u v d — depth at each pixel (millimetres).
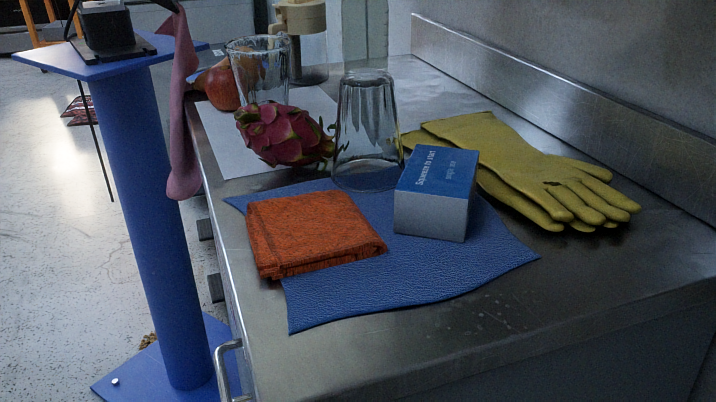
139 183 1186
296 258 483
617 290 464
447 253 514
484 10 879
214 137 766
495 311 445
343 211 552
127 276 1978
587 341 472
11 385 1550
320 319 438
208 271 1994
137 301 1856
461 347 411
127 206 1220
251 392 789
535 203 577
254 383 391
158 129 1178
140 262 1301
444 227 524
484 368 423
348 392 382
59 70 985
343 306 451
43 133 3171
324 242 505
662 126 577
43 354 1652
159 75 2456
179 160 919
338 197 573
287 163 647
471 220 563
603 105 651
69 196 2507
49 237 2212
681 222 554
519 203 569
